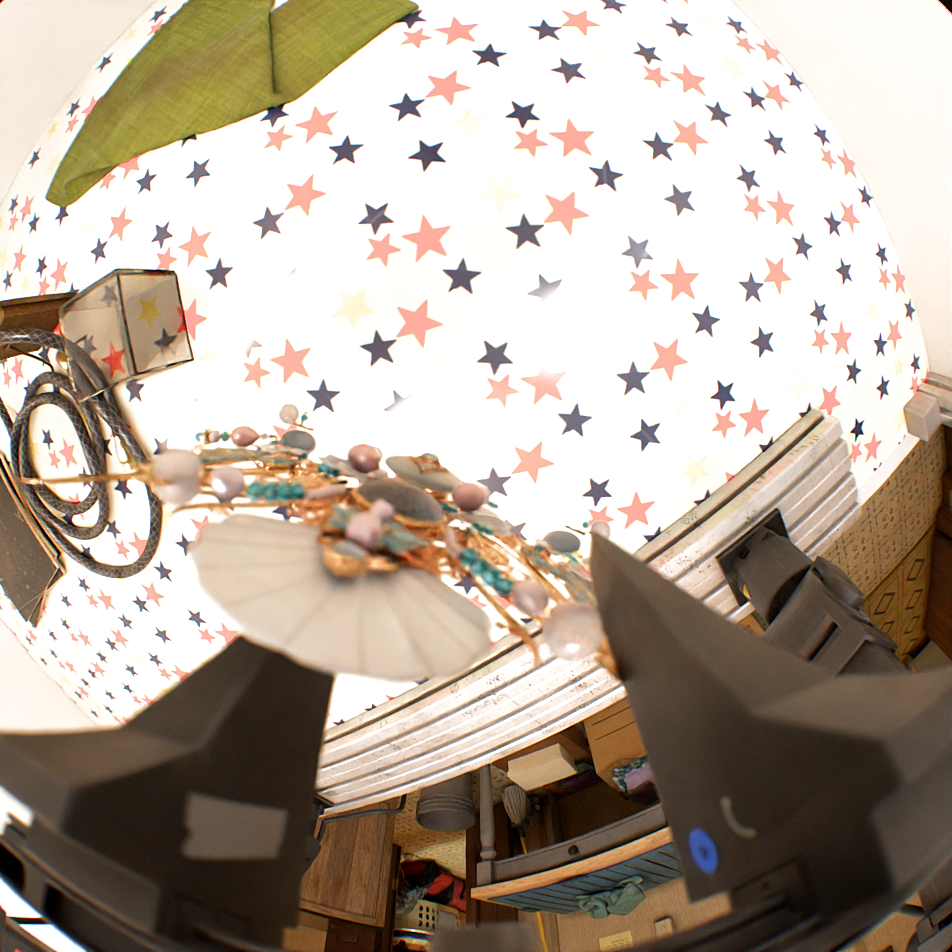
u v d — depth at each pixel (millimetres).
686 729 56
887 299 272
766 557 285
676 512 353
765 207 255
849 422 321
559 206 266
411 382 313
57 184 219
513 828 1887
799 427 314
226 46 187
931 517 1391
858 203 239
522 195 264
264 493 98
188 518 353
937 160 118
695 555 322
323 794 457
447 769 427
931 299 237
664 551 348
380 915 1233
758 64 196
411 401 318
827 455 294
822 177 236
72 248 251
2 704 343
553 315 296
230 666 57
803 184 242
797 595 225
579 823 1697
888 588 1538
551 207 267
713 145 239
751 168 243
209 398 313
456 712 386
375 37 207
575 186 260
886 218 234
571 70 222
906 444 331
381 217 269
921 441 1242
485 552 128
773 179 244
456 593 96
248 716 52
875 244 253
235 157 242
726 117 227
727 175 248
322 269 281
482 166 256
